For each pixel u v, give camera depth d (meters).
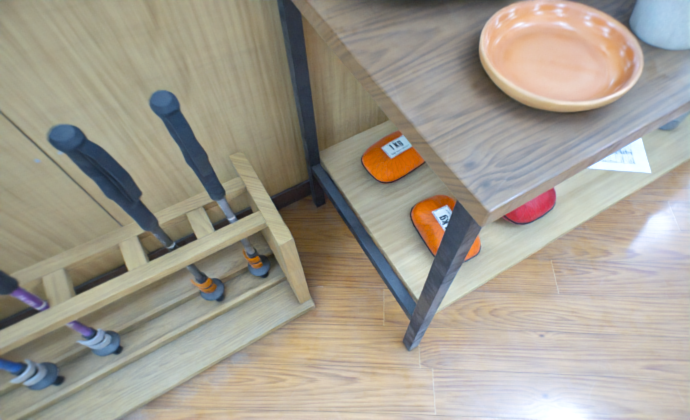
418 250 0.924
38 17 0.585
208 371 1.001
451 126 0.414
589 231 1.198
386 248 0.926
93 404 0.921
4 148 0.695
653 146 1.074
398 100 0.432
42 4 0.577
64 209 0.843
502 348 1.032
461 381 0.992
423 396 0.975
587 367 1.012
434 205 0.917
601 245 1.176
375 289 1.106
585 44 0.463
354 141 1.081
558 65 0.443
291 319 1.024
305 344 1.033
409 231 0.948
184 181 0.952
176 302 1.011
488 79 0.447
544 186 0.391
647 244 1.179
